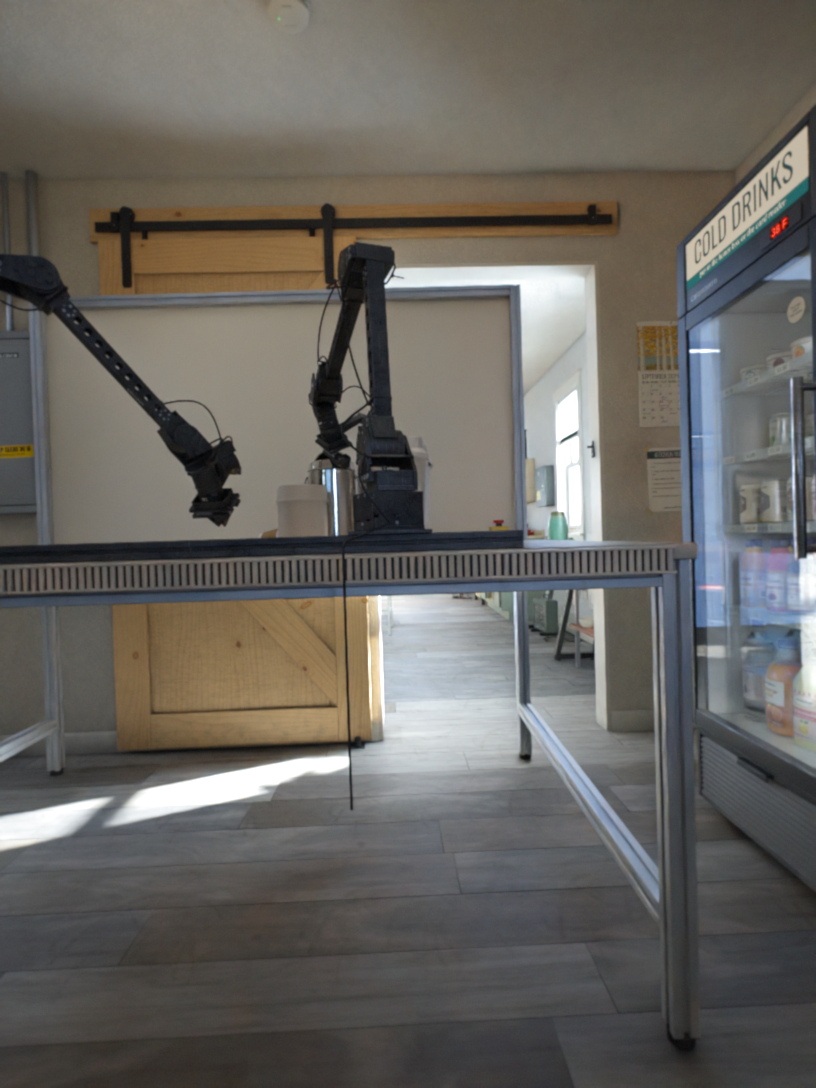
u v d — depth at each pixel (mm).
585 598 4525
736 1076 897
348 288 1122
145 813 1840
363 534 891
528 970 1129
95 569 885
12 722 2390
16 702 2389
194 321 2200
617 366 2444
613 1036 975
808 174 1196
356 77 1891
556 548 921
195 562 885
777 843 1401
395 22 1693
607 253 2437
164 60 1801
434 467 2216
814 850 1279
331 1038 988
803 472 1164
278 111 2030
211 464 1294
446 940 1220
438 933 1242
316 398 1468
